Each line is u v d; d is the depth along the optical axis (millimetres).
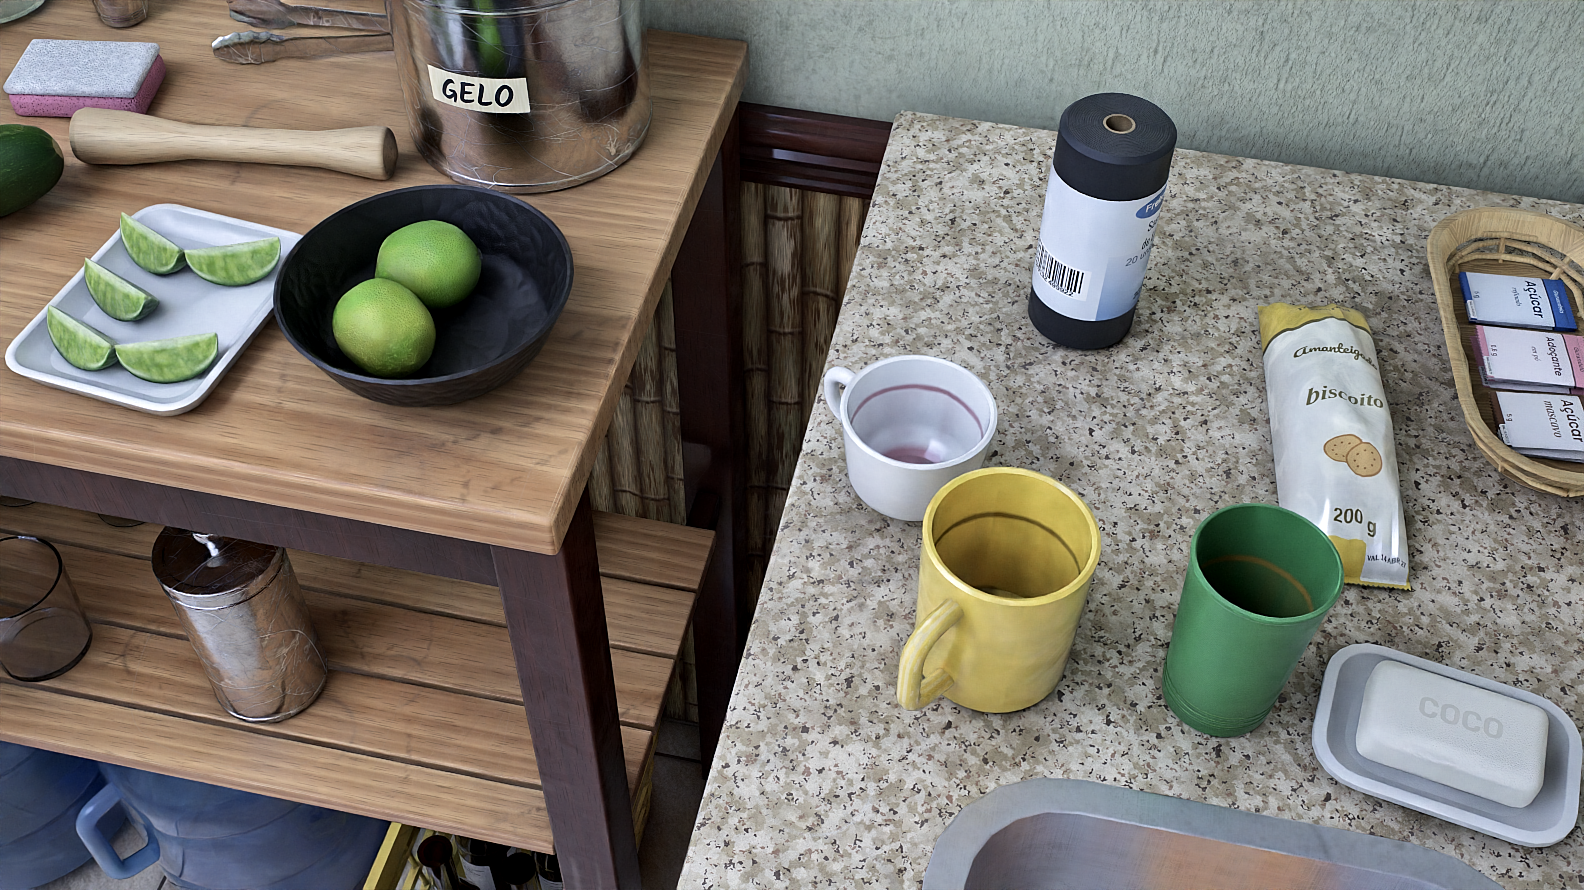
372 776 1141
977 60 1055
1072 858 733
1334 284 948
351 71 1046
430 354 839
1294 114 1034
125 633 1222
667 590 1257
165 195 958
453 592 1253
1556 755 725
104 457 831
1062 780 717
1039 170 1018
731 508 1357
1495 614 785
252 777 1139
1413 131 1025
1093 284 864
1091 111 828
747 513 1468
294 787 1134
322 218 945
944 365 811
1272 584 722
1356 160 1050
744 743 729
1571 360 884
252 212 948
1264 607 733
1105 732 736
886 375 816
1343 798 714
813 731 734
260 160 961
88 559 1270
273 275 903
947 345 908
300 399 845
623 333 883
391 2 897
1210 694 709
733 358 1232
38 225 937
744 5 1062
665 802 1708
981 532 751
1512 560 808
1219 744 732
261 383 852
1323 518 790
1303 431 823
